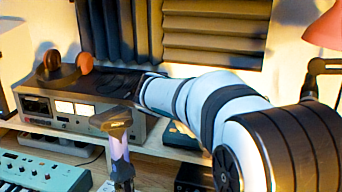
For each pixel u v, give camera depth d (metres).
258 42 0.968
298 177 0.254
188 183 1.038
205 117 0.367
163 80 0.551
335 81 0.954
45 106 1.146
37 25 1.286
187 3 0.985
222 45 1.006
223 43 1.006
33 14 1.262
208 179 1.037
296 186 0.256
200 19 1.003
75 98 1.027
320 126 0.261
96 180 1.173
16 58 1.177
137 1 1.034
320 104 0.279
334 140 0.256
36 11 1.249
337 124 0.261
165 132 0.997
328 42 0.672
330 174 0.256
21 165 1.166
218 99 0.352
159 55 1.130
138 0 1.034
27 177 1.116
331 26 0.668
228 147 0.287
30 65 1.238
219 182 0.320
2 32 1.108
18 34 1.149
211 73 0.390
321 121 0.263
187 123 0.423
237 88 0.353
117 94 1.016
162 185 1.116
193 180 1.042
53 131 1.153
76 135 1.119
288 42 0.949
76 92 1.056
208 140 0.373
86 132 1.090
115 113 0.792
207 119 0.364
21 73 1.217
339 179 0.259
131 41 1.147
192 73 1.142
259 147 0.261
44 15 1.246
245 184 0.274
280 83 1.032
